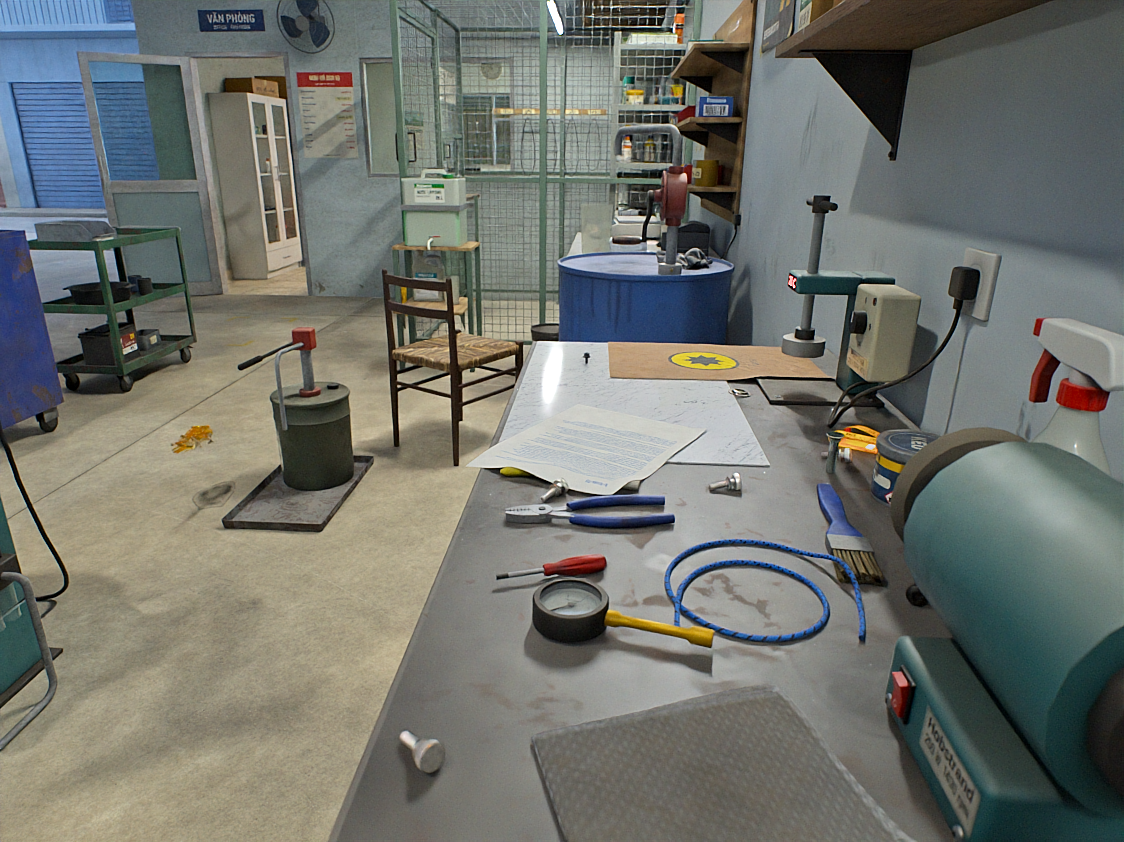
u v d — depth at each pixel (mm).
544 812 440
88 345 3984
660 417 1105
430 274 4399
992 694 452
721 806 438
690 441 1007
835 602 652
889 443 827
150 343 4406
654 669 565
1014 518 414
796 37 1156
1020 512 414
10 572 1657
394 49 4195
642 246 2969
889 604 649
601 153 6228
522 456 955
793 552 732
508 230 6382
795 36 1162
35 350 3267
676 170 2151
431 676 555
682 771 463
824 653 584
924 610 641
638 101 4333
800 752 479
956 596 430
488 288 6691
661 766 467
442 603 646
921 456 540
